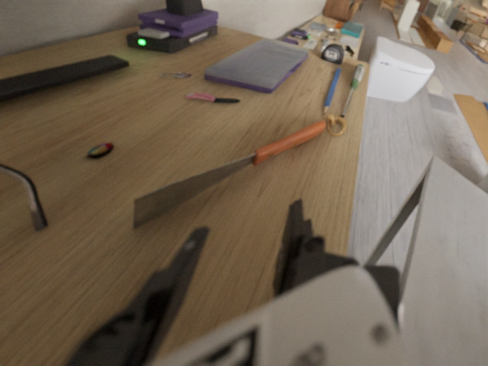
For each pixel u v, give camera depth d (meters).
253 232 0.193
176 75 0.316
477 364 0.193
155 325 0.059
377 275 0.077
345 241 0.213
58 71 0.239
